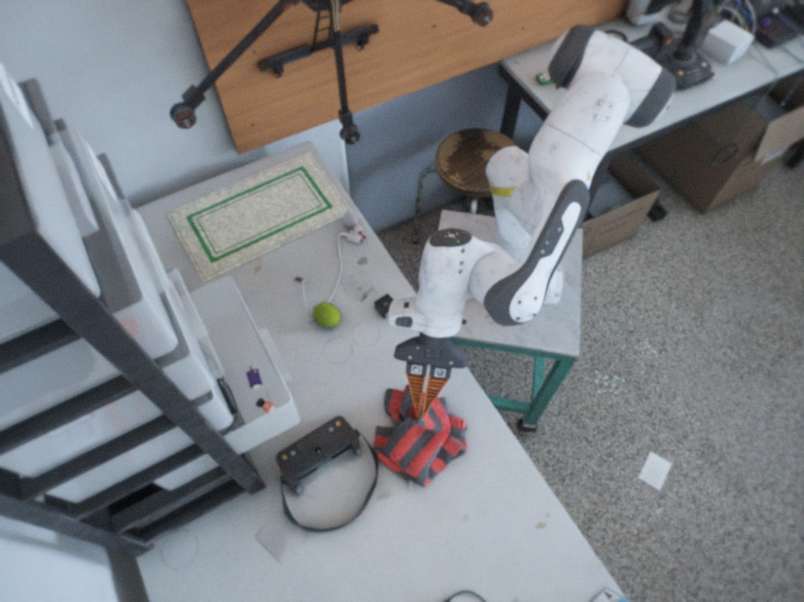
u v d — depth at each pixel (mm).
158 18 1268
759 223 2436
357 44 1520
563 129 888
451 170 1908
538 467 1925
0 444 621
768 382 2071
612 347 2148
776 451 1944
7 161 466
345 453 1200
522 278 899
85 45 1240
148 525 1087
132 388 654
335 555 1100
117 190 1026
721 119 2151
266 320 1363
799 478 1898
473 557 1096
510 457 1192
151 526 1086
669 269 2322
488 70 1976
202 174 1666
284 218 1513
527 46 1830
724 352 2133
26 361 532
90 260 581
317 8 1210
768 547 1793
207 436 847
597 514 1847
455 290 950
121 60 1302
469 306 1502
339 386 1276
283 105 1561
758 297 2251
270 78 1476
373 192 2201
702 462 1928
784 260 2339
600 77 872
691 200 2477
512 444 1206
